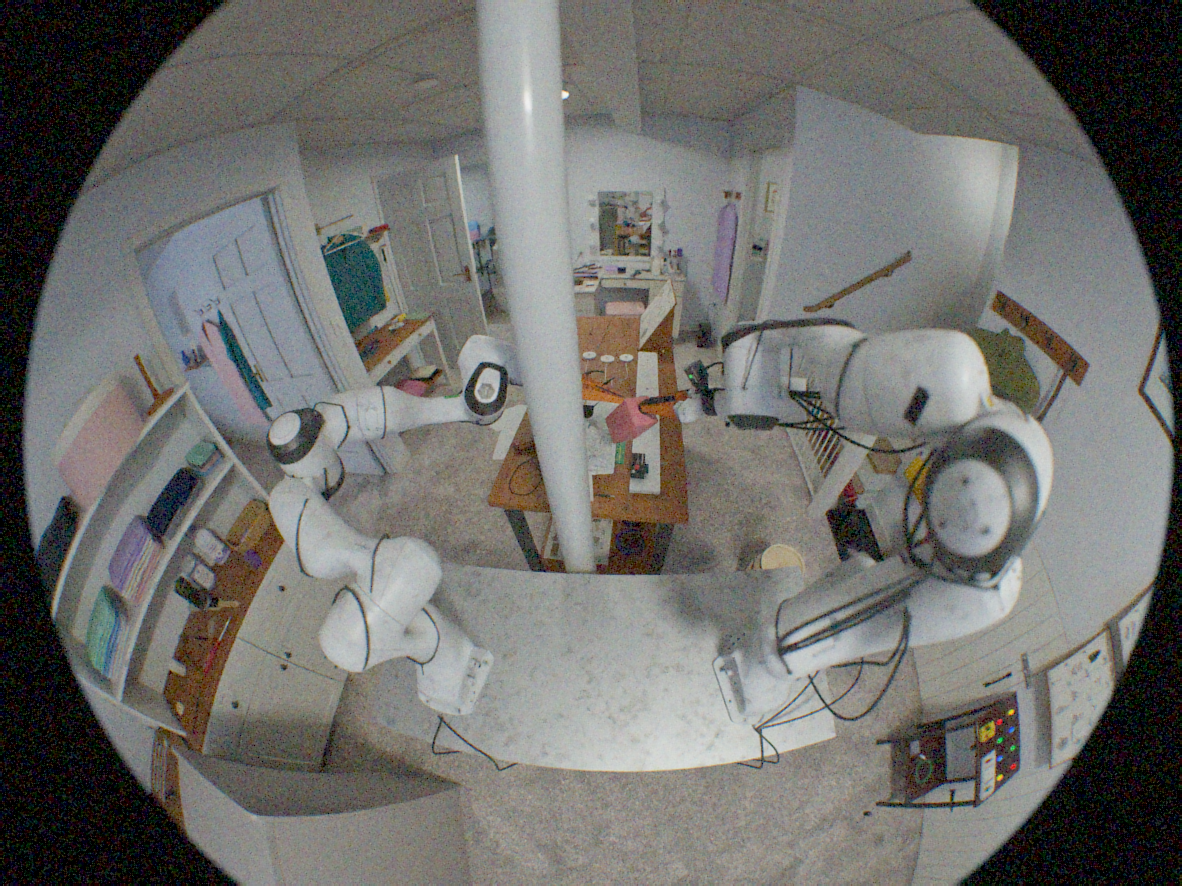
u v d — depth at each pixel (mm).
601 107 1977
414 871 296
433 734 484
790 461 2163
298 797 247
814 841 490
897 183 1115
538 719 534
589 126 2326
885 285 1590
